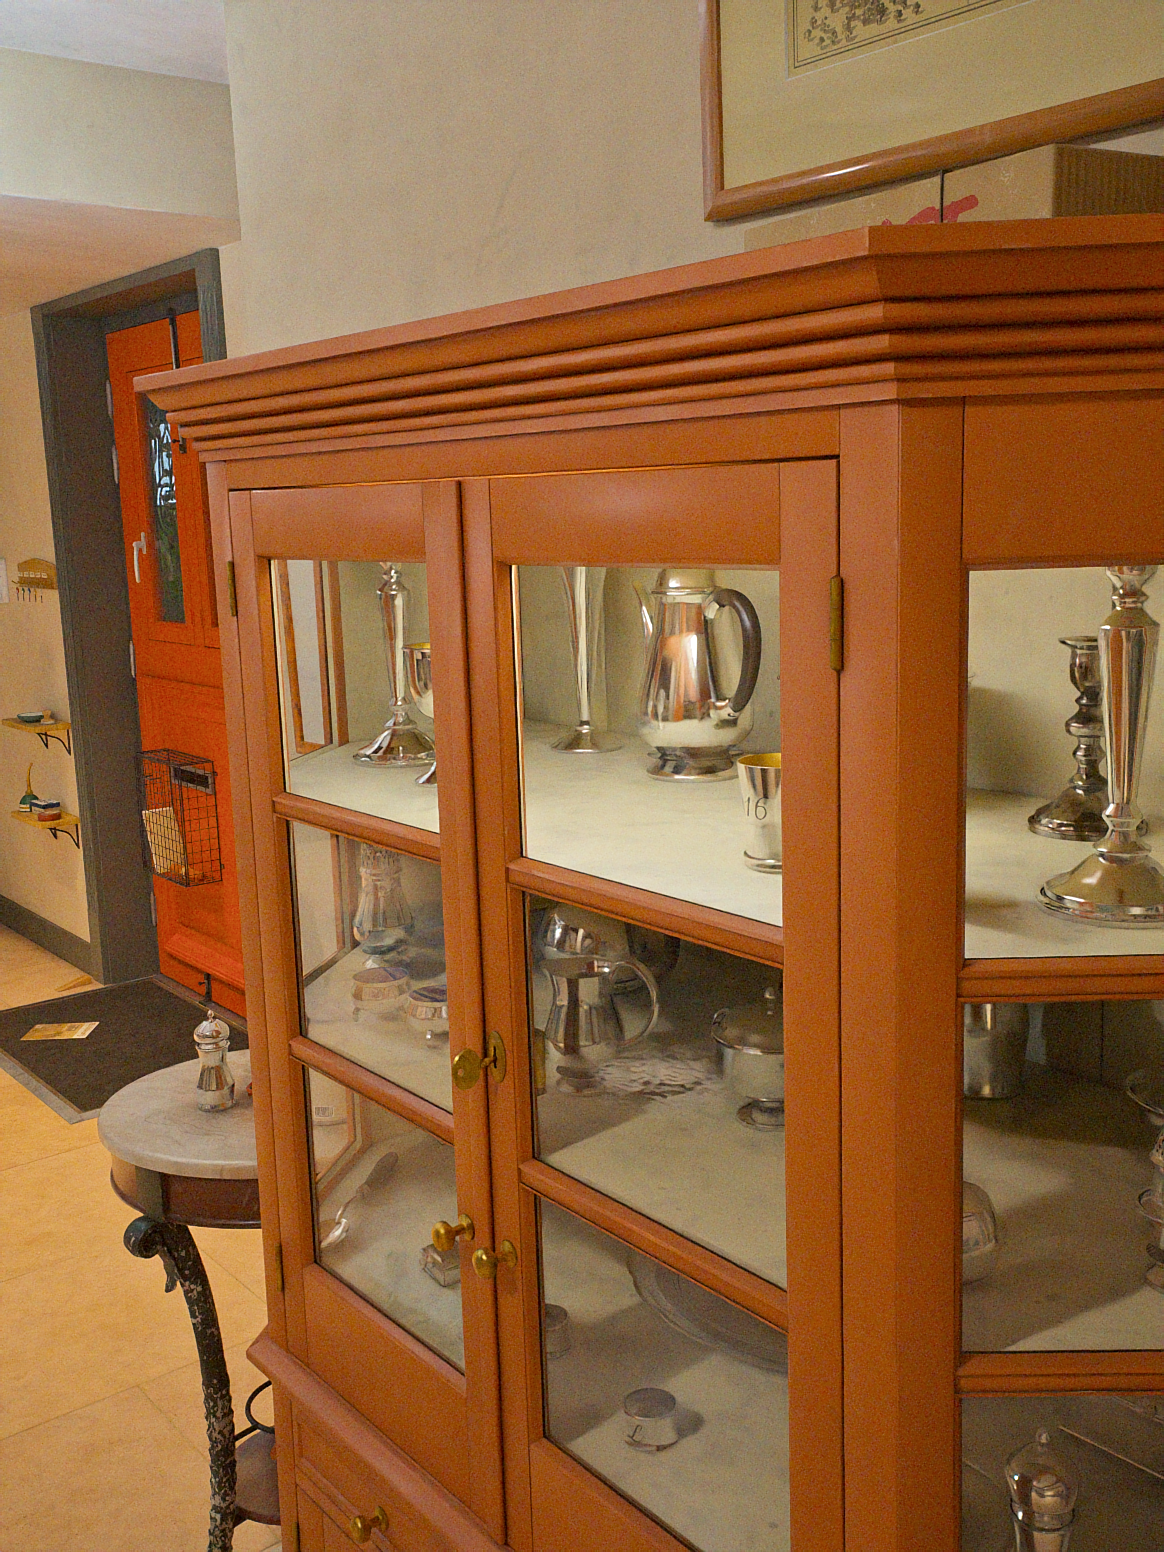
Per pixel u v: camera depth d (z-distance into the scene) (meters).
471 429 1.102
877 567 0.830
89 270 4.509
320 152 2.192
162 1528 2.611
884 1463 0.919
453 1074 1.171
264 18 2.264
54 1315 3.308
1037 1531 0.980
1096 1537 1.134
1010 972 0.859
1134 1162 1.167
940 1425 0.906
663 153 1.646
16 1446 2.855
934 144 1.350
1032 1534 0.985
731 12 1.519
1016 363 0.790
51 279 4.664
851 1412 0.935
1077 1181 1.138
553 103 1.777
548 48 1.772
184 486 4.953
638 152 1.676
